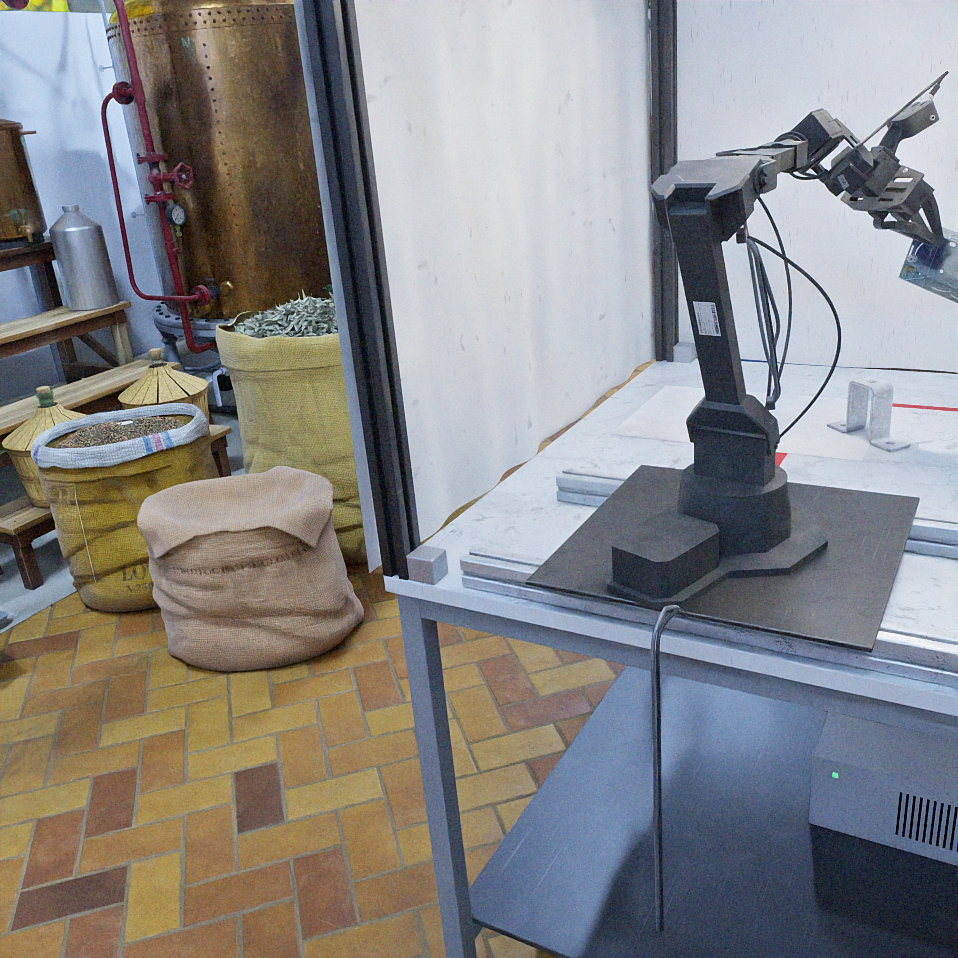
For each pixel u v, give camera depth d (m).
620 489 1.313
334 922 1.786
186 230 3.943
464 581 1.181
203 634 2.555
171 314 4.241
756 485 1.087
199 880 1.915
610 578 1.062
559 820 1.666
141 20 3.640
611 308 1.840
